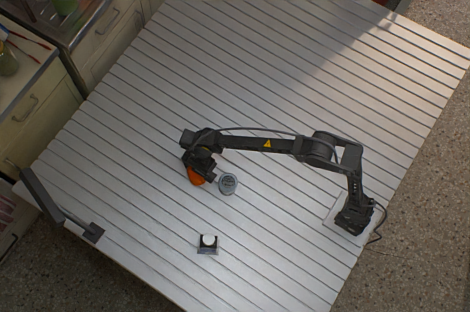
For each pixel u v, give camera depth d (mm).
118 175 1693
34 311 2242
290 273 1593
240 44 1861
